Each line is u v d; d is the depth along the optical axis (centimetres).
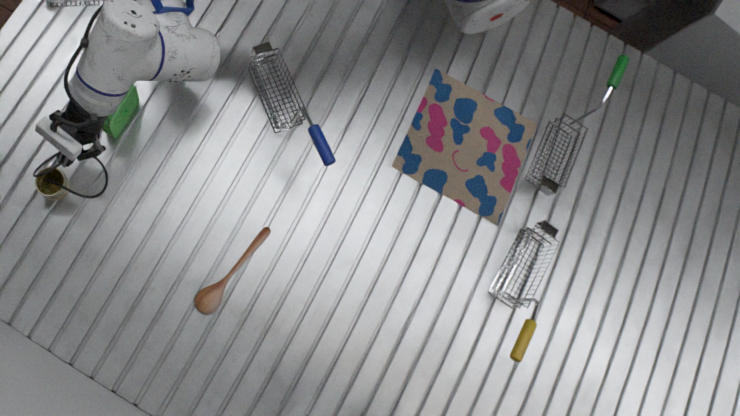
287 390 106.8
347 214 116.7
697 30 132.6
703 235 114.8
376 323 110.4
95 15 96.7
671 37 140.5
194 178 118.9
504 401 105.5
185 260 114.1
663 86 125.4
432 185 118.3
